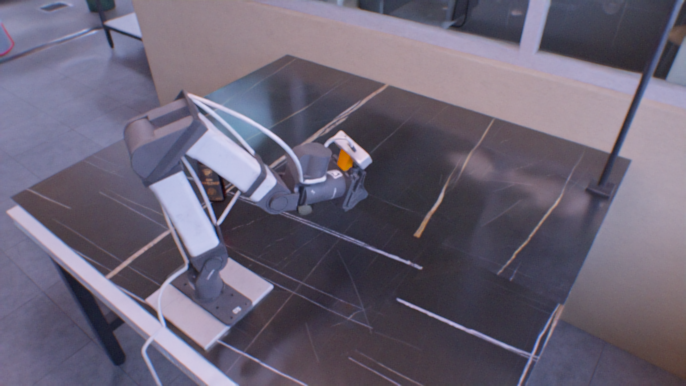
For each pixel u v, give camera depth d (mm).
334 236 1125
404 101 1622
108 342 1682
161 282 1029
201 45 2416
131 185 1300
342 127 1502
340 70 1825
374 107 1595
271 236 1131
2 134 3104
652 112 1289
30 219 1206
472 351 879
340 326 931
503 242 1094
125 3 5185
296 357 881
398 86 1783
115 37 4395
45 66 3936
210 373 863
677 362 1643
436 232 1126
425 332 914
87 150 2922
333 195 970
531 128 1469
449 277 1018
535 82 1451
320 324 935
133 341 1855
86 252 1106
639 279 1573
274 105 1625
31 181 2690
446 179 1282
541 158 1345
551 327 914
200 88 2627
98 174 1344
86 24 4702
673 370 1670
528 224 1138
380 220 1164
